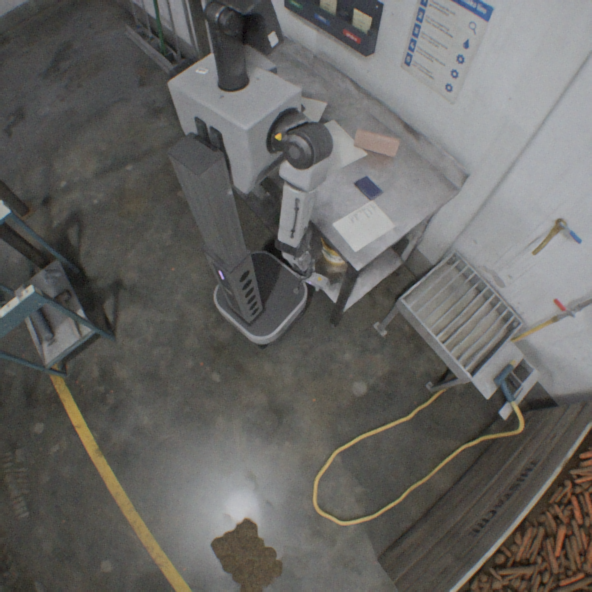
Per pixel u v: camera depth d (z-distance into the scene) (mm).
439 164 1472
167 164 2646
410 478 1848
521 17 845
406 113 1518
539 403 1890
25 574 1581
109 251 2366
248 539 1729
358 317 2196
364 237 1370
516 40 909
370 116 1621
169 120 2832
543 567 1096
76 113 2917
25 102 3036
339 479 1853
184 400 2008
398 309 1761
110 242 2393
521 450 1544
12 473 1806
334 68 1616
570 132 952
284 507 1798
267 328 1901
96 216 2476
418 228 1796
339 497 1817
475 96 1174
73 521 1727
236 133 776
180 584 1628
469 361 1666
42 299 1413
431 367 2080
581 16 702
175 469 1864
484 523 1253
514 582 1069
